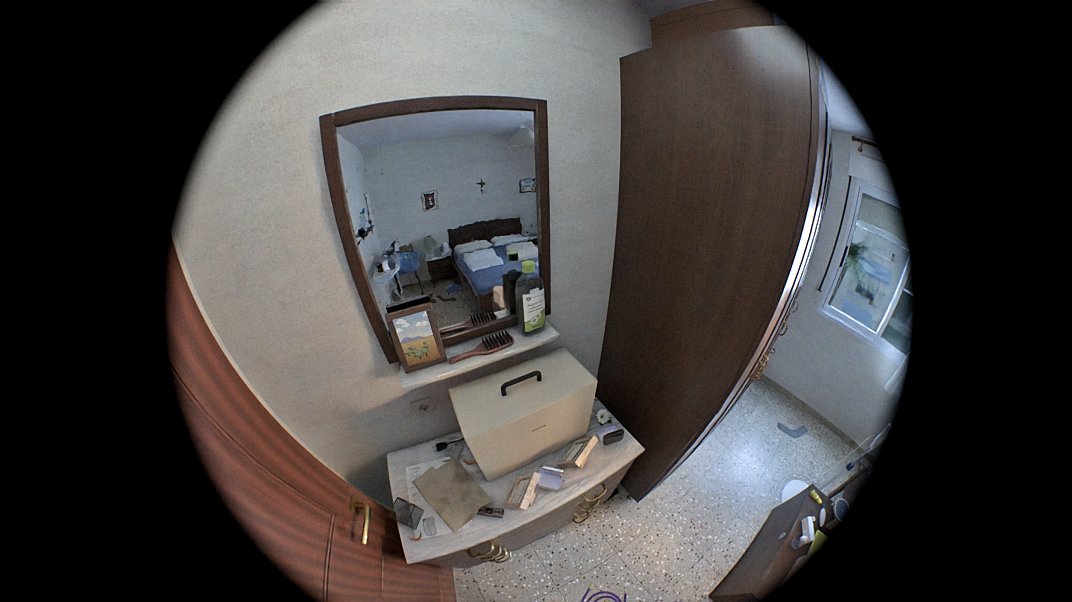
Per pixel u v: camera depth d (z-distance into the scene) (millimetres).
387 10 250
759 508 922
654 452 948
